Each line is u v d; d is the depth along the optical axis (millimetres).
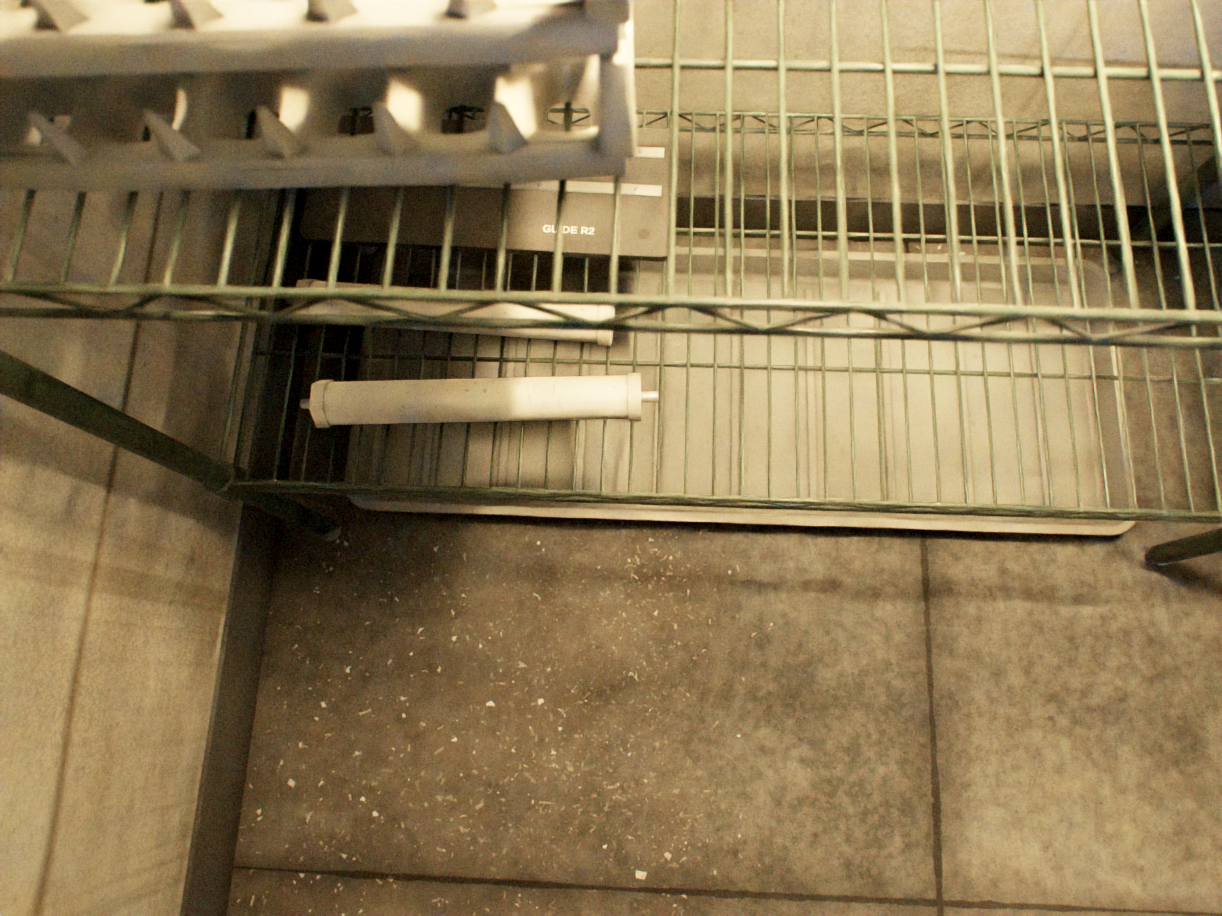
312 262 1165
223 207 931
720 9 788
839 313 385
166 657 848
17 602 643
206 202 895
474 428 1118
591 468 1099
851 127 948
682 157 1018
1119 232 384
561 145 377
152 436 674
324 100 396
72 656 707
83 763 725
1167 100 878
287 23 302
